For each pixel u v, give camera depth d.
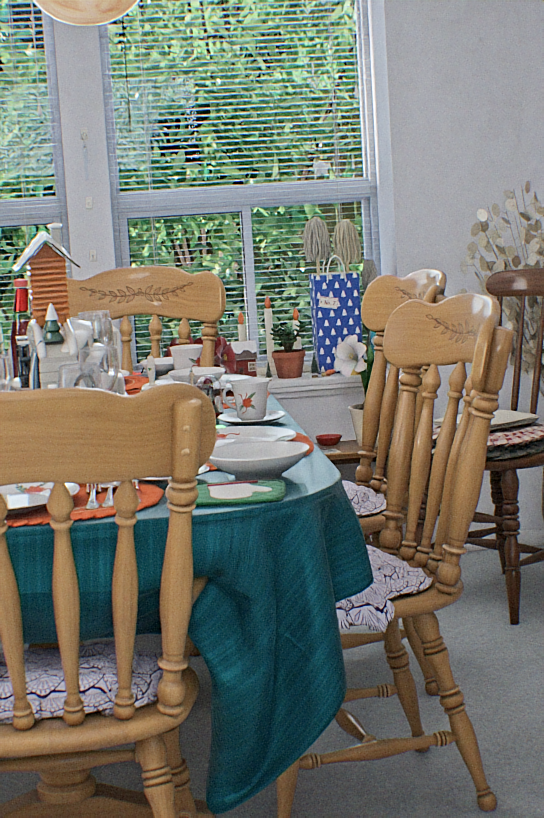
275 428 3.604
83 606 2.918
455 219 5.721
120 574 2.747
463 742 3.589
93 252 5.800
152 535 2.923
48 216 5.866
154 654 3.173
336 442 5.667
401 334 3.891
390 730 4.136
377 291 4.660
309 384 5.715
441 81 5.658
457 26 5.641
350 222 5.820
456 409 3.742
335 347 5.814
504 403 5.819
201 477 3.260
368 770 3.882
